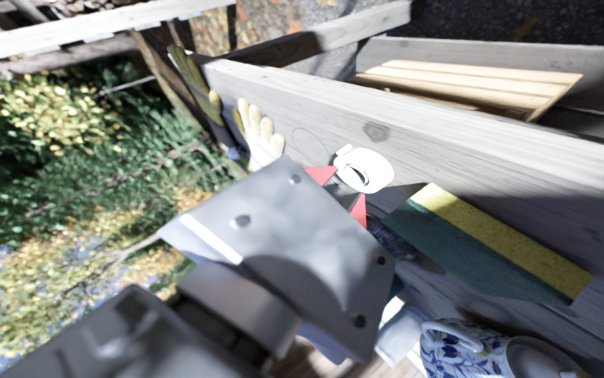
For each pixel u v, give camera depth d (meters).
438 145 0.130
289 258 0.081
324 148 0.241
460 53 0.506
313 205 0.102
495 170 0.115
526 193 0.112
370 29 0.601
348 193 0.283
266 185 0.090
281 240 0.083
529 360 0.180
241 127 0.390
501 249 0.122
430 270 0.267
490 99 0.376
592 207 0.095
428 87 0.450
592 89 0.400
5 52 0.952
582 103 0.422
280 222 0.086
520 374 0.179
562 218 0.108
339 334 0.080
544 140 0.110
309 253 0.088
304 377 1.736
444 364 0.226
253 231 0.077
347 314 0.086
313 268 0.086
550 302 0.112
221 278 0.075
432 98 0.619
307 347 1.872
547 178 0.100
